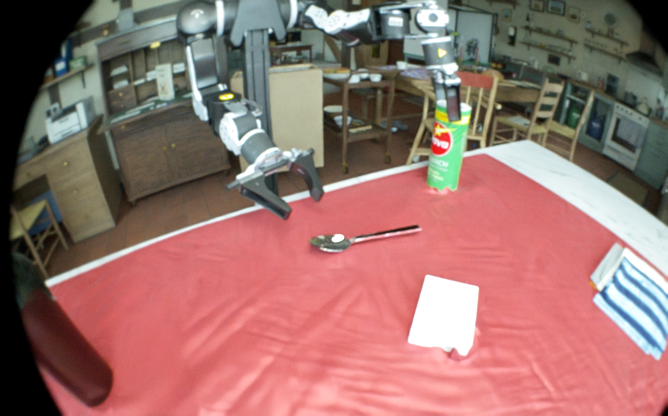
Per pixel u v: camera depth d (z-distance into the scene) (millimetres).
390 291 416
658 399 226
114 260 427
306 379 307
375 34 532
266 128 824
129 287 384
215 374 298
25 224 1044
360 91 2927
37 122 1332
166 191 2193
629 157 3098
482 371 315
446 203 597
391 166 2568
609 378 278
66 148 1296
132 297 370
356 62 4594
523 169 765
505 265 461
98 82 1592
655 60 2397
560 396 274
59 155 1270
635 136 2856
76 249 1559
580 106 3965
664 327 315
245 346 334
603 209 627
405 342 351
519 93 2552
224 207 2017
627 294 374
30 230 1345
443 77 481
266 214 550
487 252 485
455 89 495
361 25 523
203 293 394
